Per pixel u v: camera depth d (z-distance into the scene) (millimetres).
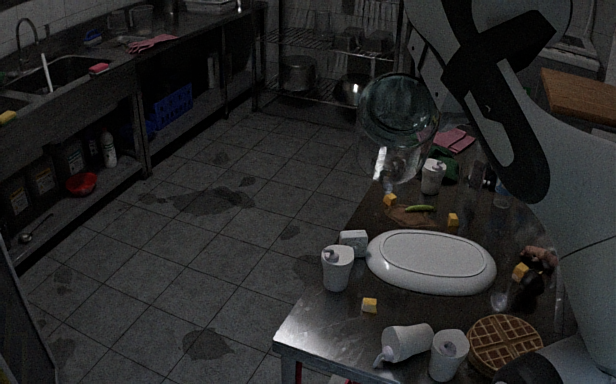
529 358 400
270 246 2573
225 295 2271
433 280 1175
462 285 1165
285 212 2825
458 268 1205
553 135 358
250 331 2094
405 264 1218
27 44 2648
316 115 3914
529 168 364
